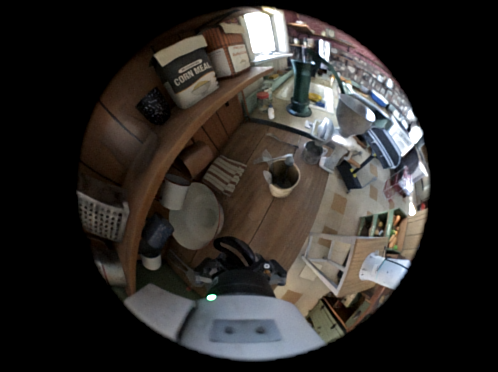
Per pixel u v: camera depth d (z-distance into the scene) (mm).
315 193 402
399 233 289
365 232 840
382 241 240
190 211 440
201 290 317
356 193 1096
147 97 107
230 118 520
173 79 111
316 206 384
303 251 1020
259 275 94
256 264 145
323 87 677
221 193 468
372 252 246
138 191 129
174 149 147
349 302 301
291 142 507
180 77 117
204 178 473
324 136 274
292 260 329
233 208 441
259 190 449
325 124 257
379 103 492
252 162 501
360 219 963
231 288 63
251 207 430
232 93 192
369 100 581
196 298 281
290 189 311
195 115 164
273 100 642
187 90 152
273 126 584
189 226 409
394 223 381
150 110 135
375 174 1087
